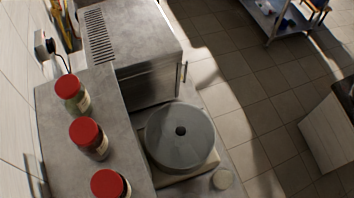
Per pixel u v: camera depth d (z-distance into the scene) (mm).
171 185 1056
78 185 508
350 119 1394
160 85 1088
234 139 2015
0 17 457
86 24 985
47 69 836
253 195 1792
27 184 400
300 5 2960
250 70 2357
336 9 3040
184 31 2563
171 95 1205
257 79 2310
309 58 2489
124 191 439
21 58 572
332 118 1613
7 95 434
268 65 2400
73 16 1735
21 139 447
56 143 552
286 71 2378
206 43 2494
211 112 2126
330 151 1709
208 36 2543
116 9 1031
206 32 2570
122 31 966
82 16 1009
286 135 2043
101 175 413
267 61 2424
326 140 1735
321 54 2536
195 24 2622
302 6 2954
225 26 2631
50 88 624
